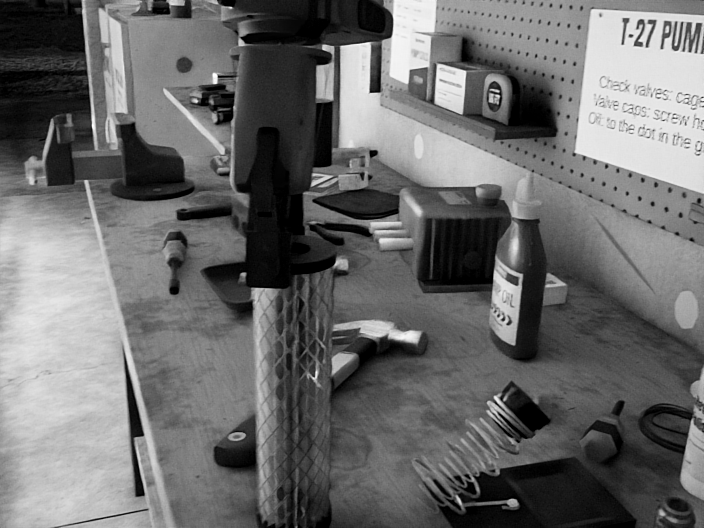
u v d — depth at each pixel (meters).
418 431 0.829
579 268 1.242
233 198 1.402
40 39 13.476
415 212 1.169
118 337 3.042
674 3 0.968
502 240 0.985
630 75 1.052
